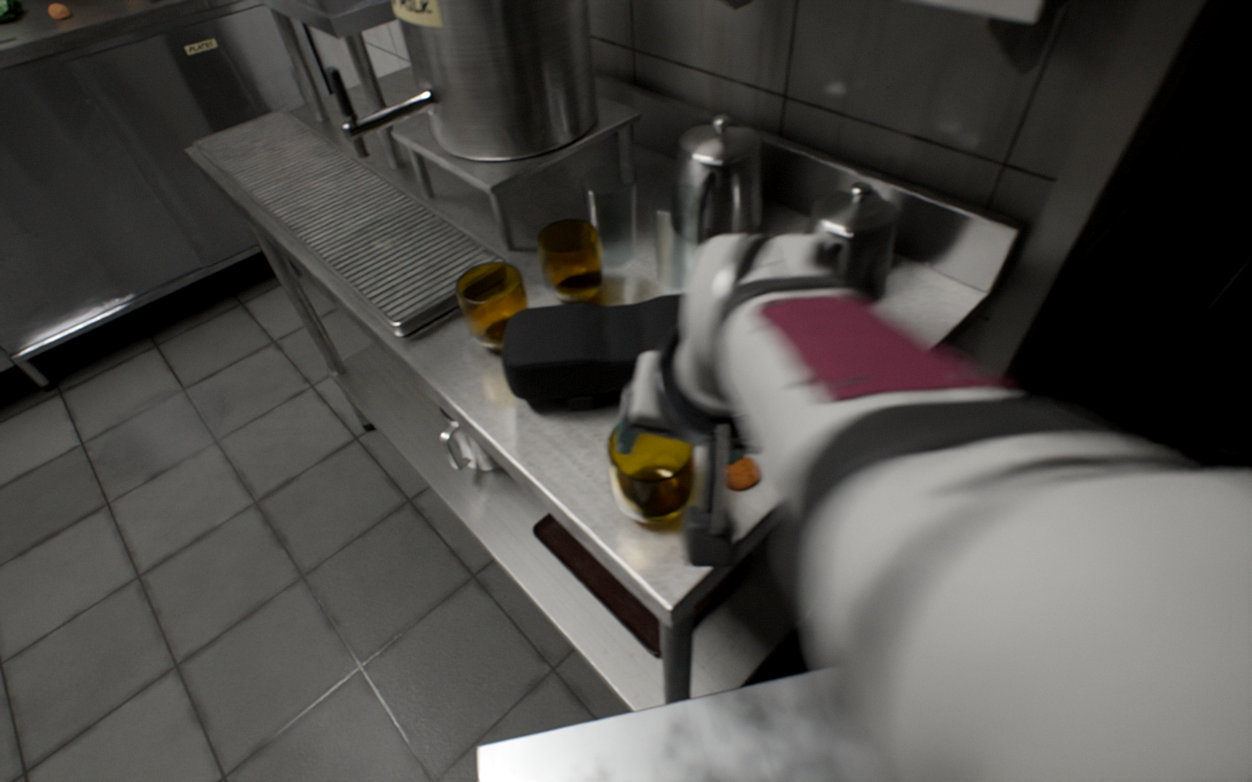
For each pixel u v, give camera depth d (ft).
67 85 5.564
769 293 0.652
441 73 2.613
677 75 3.278
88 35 5.441
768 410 0.465
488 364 2.489
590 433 2.214
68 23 5.488
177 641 4.766
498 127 2.728
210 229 6.878
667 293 2.705
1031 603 0.192
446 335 2.625
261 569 5.130
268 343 7.053
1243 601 0.176
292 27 3.804
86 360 7.083
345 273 2.849
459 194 3.401
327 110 4.189
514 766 1.914
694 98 3.277
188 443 6.122
